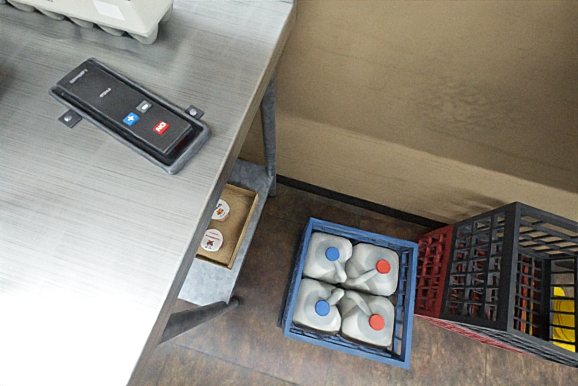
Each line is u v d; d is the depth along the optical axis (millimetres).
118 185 305
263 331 1059
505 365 1058
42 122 328
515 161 669
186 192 306
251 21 406
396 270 826
